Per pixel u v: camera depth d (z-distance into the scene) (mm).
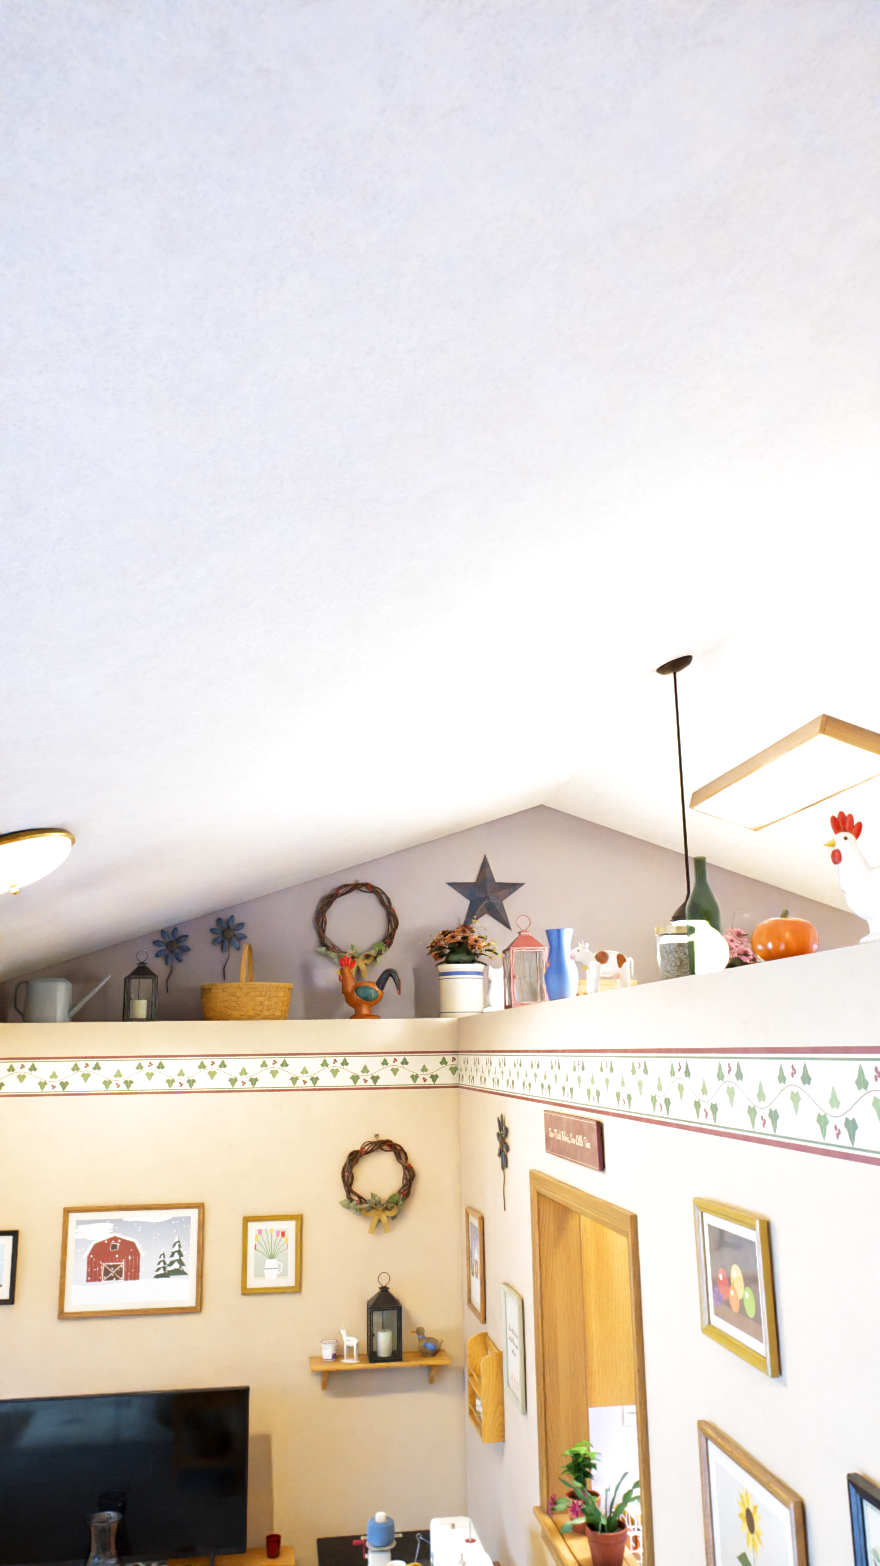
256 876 4988
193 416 1357
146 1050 4840
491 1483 4134
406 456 1646
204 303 1165
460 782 4472
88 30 828
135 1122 4770
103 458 1377
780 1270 1849
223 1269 4692
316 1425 4612
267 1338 4658
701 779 4869
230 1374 4609
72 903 4102
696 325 1568
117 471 1416
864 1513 1556
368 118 1001
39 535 1501
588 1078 2973
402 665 2654
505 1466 3902
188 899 4950
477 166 1109
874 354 1871
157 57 869
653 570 2615
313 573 1943
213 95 921
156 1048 4848
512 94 1033
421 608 2311
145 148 949
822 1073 1719
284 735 2890
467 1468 4620
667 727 4436
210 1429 4315
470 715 3400
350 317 1275
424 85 987
